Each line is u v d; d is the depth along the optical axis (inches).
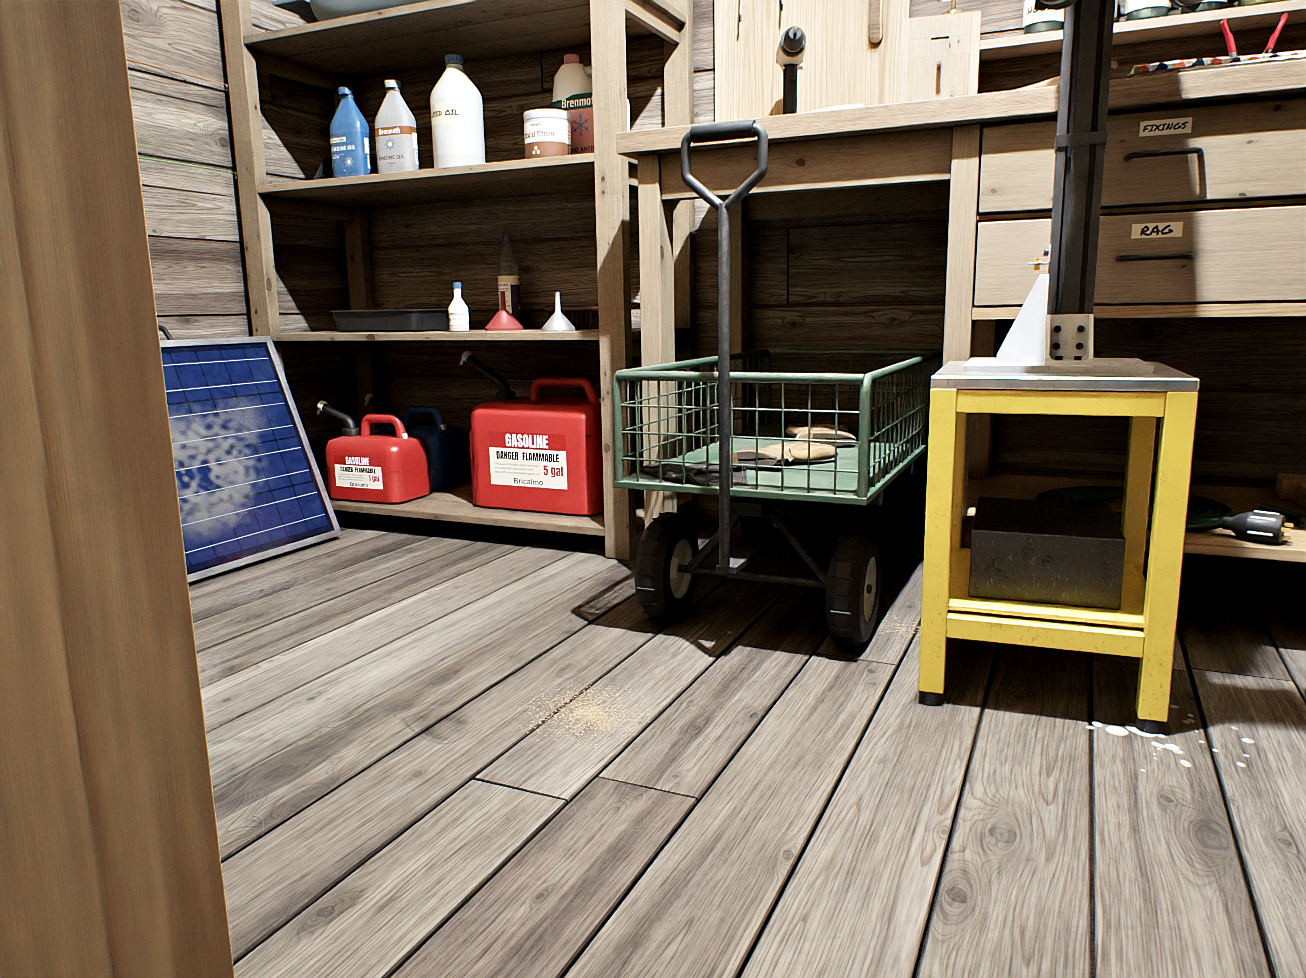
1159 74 56.66
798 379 55.30
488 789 44.14
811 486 58.73
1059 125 50.06
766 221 89.72
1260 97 53.93
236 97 93.22
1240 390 76.04
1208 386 76.71
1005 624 50.15
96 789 9.95
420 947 33.53
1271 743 47.23
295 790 44.26
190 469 81.16
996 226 60.68
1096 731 48.92
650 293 71.86
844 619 58.18
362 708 53.34
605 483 83.39
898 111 60.92
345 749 48.35
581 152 88.35
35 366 9.09
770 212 86.94
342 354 111.85
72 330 9.40
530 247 101.12
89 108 9.41
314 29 87.84
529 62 97.12
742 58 87.08
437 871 37.71
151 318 10.19
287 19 101.20
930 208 81.00
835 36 83.28
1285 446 75.26
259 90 98.35
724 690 55.07
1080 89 49.39
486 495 93.27
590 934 33.77
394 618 69.10
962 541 66.35
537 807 42.42
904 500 78.87
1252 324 74.69
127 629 10.16
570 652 61.61
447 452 104.08
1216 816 40.71
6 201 8.75
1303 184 53.50
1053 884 36.17
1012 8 77.77
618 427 61.03
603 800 42.92
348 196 98.46
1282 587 72.76
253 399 89.21
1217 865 37.18
